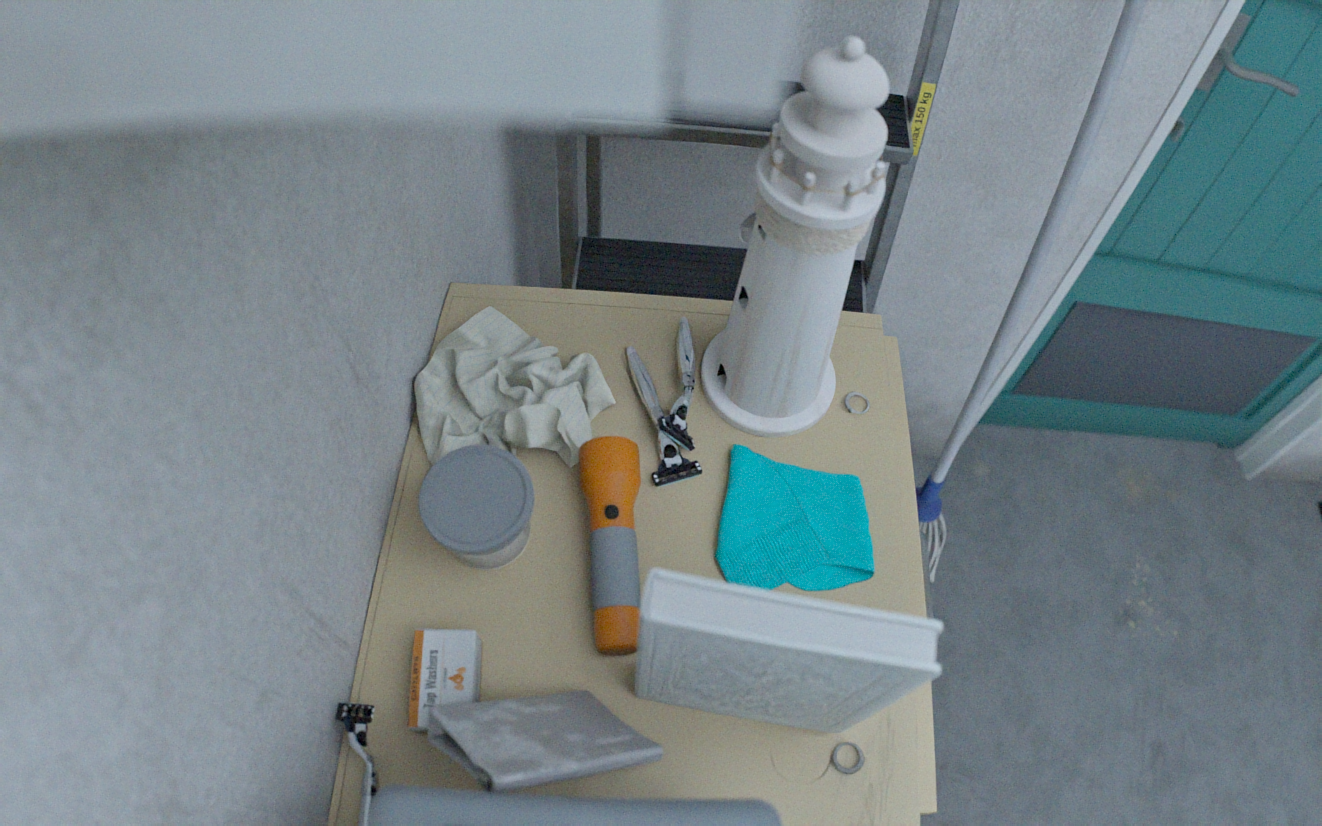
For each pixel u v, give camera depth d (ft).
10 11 0.324
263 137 1.160
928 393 4.757
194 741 1.045
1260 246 3.740
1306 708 4.426
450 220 2.331
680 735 1.708
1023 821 4.119
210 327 1.074
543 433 1.981
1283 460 5.167
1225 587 4.938
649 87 0.382
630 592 1.776
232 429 1.164
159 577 0.968
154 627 0.953
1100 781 4.234
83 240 0.765
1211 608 4.851
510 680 1.758
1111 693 4.538
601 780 1.646
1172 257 3.925
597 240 3.211
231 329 1.137
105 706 0.832
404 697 1.720
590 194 3.117
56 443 0.748
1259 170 3.298
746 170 3.361
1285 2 2.506
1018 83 2.810
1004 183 3.268
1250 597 4.894
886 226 2.972
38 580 0.718
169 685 0.985
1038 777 4.261
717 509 2.013
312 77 0.379
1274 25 2.612
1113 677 4.596
